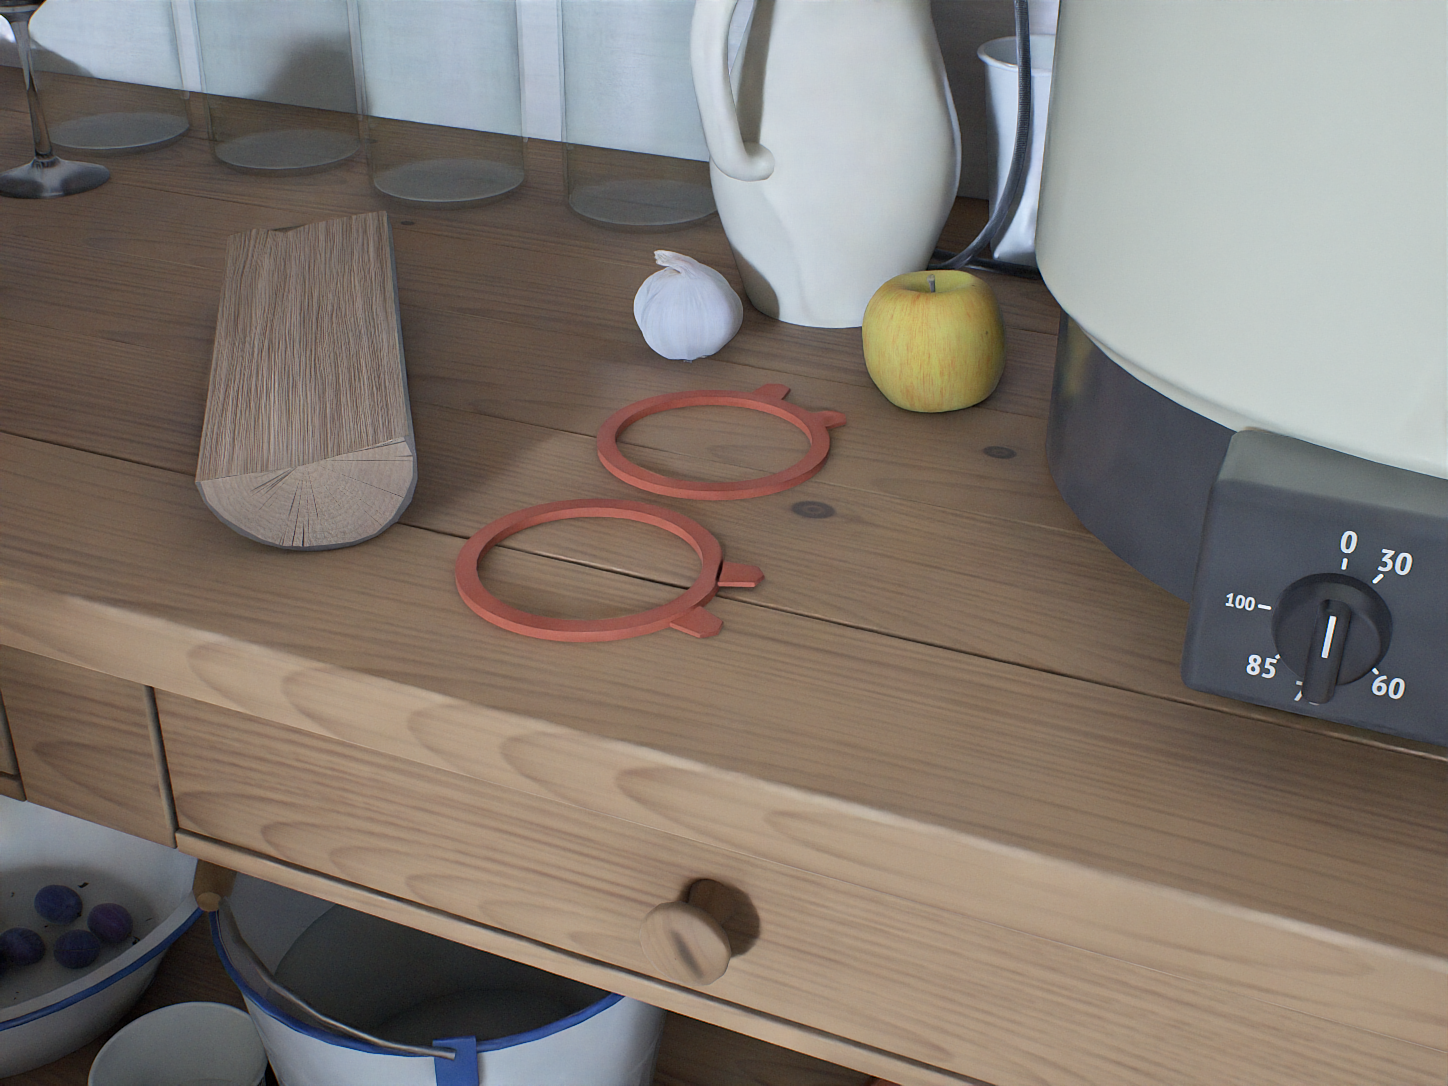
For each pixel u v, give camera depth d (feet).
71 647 2.035
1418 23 1.508
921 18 2.580
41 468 2.287
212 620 1.956
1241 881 1.580
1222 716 1.813
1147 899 1.580
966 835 1.638
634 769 1.762
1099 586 2.048
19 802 4.560
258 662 1.916
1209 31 1.672
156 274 2.935
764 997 2.050
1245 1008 1.776
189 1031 3.862
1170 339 1.823
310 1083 3.090
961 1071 1.977
